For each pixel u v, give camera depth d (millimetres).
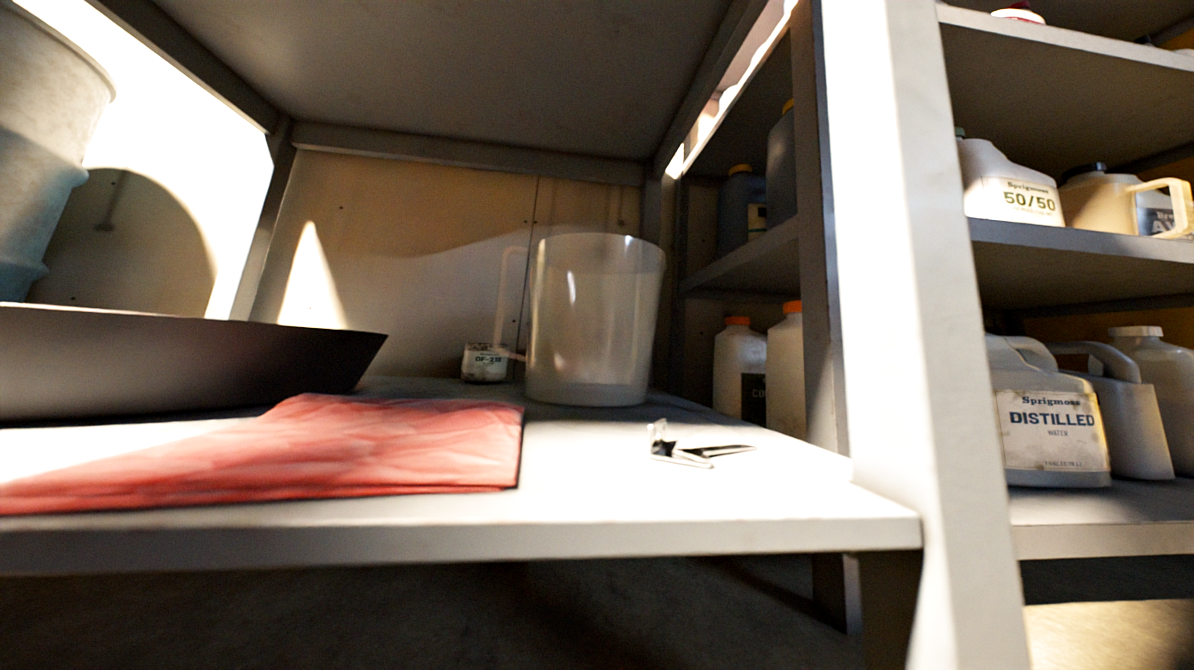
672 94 538
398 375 627
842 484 158
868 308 163
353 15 433
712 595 283
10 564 92
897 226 153
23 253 449
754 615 263
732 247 597
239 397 258
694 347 714
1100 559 367
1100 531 294
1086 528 292
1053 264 471
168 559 97
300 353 285
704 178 785
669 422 290
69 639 215
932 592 125
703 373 707
